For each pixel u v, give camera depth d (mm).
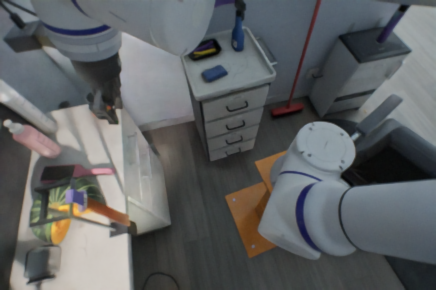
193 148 1774
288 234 505
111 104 424
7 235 650
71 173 755
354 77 1471
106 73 360
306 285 1324
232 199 1561
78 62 335
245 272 1362
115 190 743
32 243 671
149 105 1618
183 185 1631
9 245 649
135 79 1381
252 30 1284
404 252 324
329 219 427
